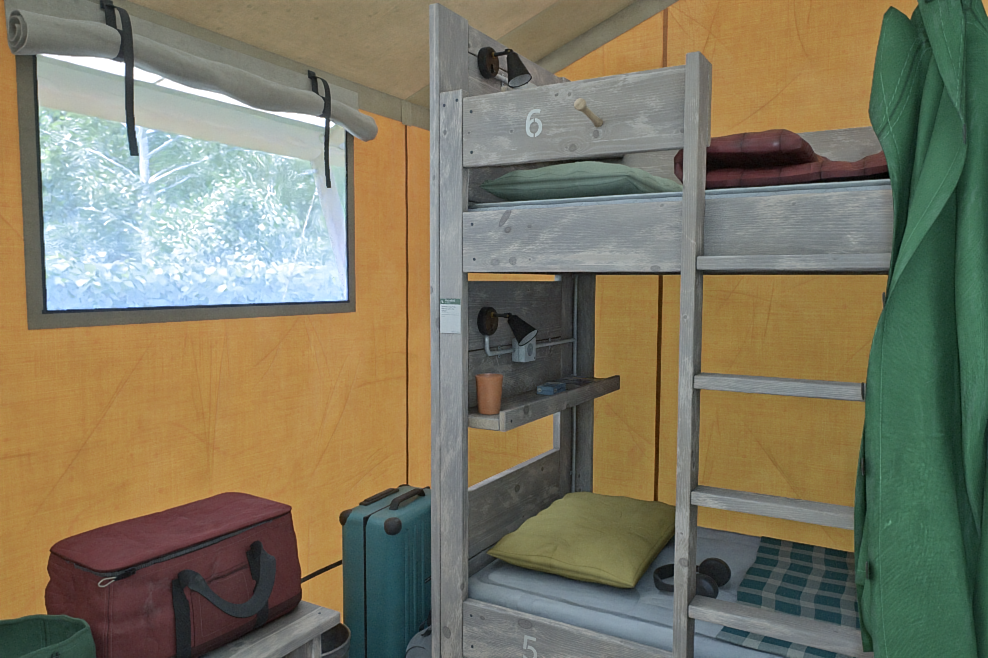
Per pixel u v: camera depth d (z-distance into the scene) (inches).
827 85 86.35
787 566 78.39
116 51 64.01
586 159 97.26
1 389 59.55
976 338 25.11
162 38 70.59
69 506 64.85
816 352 88.90
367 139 94.55
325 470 93.49
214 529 61.95
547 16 94.10
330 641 81.77
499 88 80.54
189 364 75.03
